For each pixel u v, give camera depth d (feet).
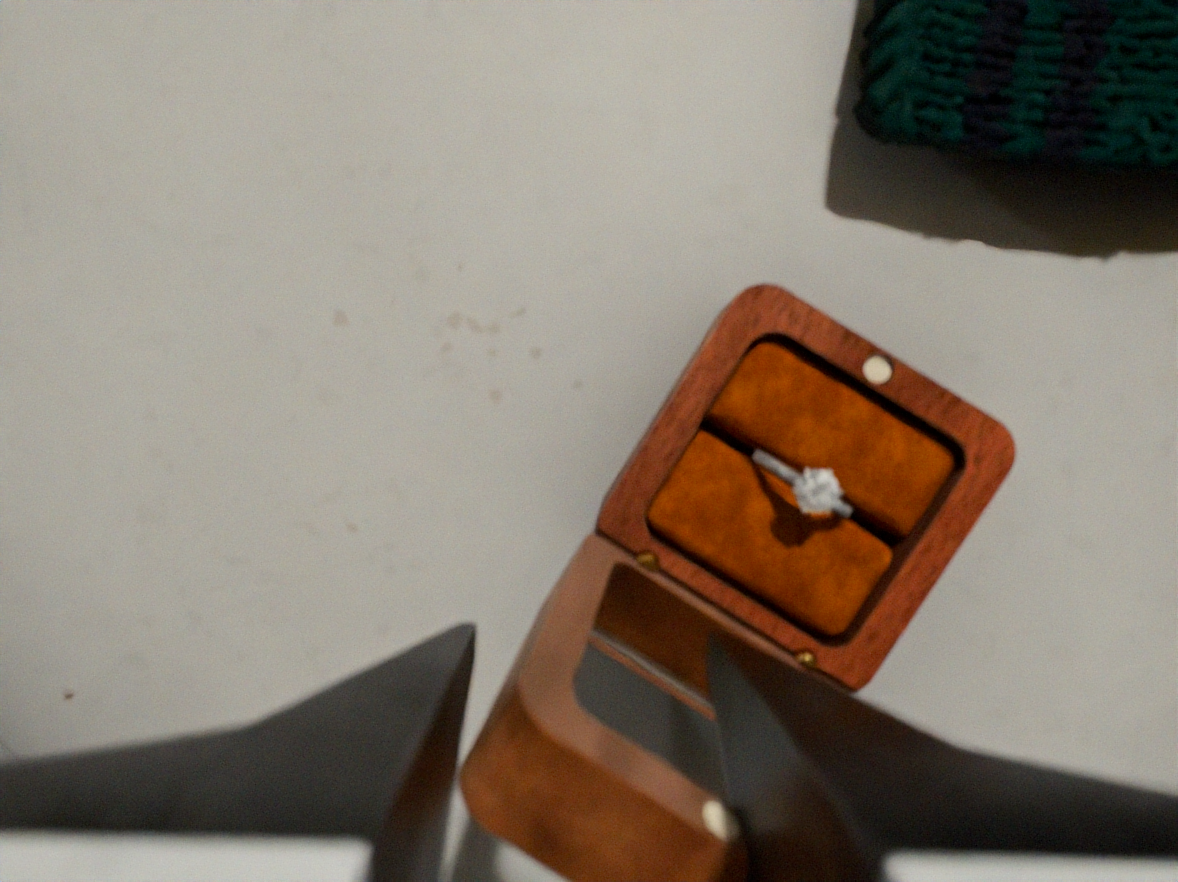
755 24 0.520
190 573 0.556
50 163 0.548
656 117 0.526
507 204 0.534
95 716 0.565
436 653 0.314
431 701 0.258
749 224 0.527
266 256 0.543
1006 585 0.529
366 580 0.550
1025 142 0.461
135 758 0.204
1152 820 0.198
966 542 0.529
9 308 0.554
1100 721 0.530
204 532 0.554
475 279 0.537
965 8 0.459
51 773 0.194
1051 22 0.456
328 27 0.534
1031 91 0.459
